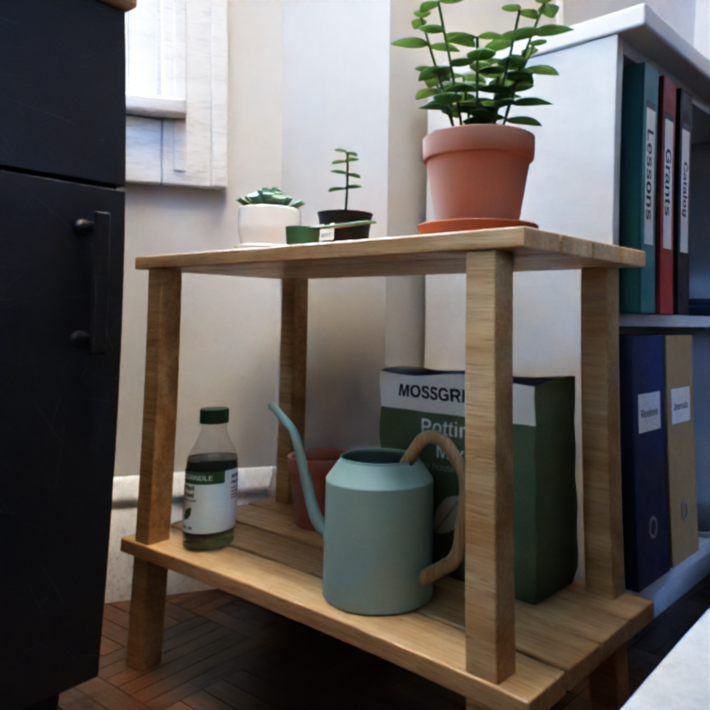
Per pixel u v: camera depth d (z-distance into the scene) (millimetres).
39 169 621
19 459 607
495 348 536
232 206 1079
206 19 1064
